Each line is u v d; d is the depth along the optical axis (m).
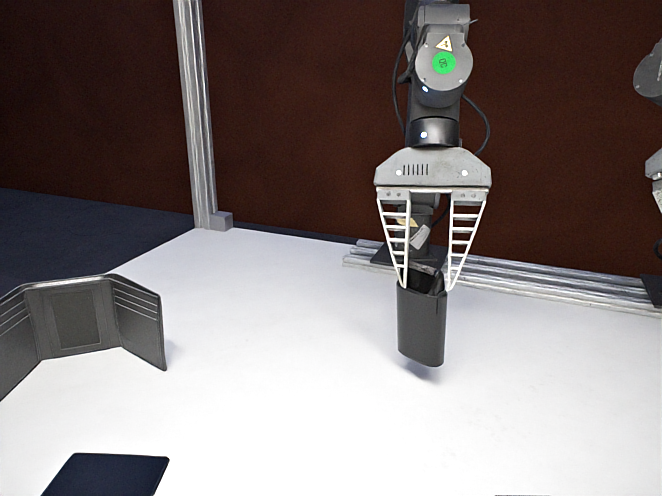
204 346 0.701
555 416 0.578
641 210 2.880
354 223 3.536
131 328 0.660
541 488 0.483
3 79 4.219
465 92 2.991
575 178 2.941
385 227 0.585
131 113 3.887
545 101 2.861
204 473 0.493
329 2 3.092
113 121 3.973
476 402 0.598
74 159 4.248
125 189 4.166
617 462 0.516
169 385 0.620
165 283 0.886
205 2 3.373
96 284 0.655
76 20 3.776
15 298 0.610
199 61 1.040
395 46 3.043
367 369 0.655
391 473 0.496
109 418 0.565
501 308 0.817
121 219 3.879
